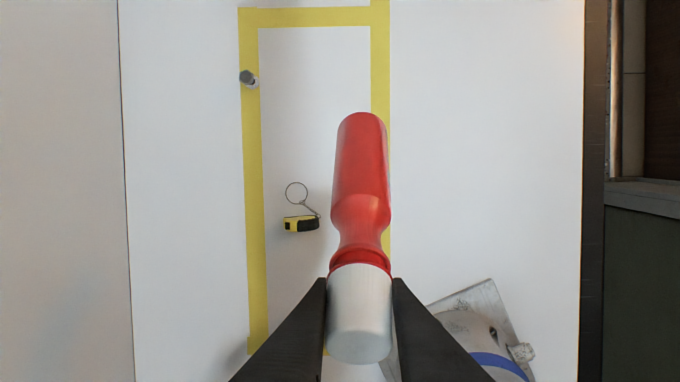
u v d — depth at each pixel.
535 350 0.633
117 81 0.602
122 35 0.606
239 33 0.605
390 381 0.623
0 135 0.391
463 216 0.621
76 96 0.507
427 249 0.624
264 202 0.620
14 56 0.409
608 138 1.507
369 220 0.226
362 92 0.610
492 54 0.607
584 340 0.635
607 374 1.406
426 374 0.147
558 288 0.627
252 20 0.604
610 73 1.493
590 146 0.618
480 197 0.619
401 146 0.615
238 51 0.607
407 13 0.603
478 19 0.604
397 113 0.612
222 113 0.612
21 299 0.414
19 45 0.416
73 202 0.498
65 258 0.482
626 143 1.507
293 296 0.629
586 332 0.635
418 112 0.612
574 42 0.606
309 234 0.623
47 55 0.457
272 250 0.624
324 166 0.617
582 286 0.630
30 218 0.428
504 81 0.609
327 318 0.189
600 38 0.608
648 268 1.206
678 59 1.337
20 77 0.417
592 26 0.607
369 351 0.185
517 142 0.614
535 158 0.616
